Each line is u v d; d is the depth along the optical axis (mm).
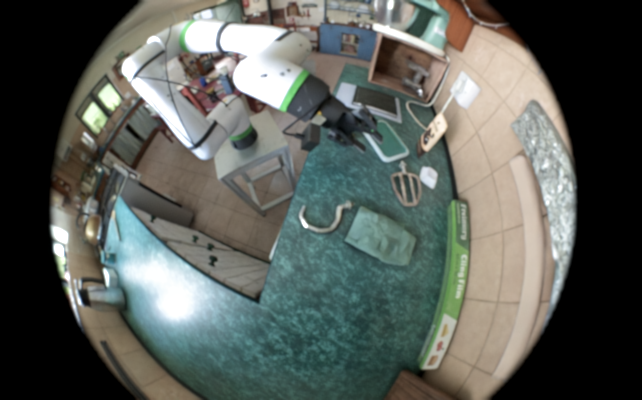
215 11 1423
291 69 214
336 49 2548
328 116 278
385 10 248
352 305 308
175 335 238
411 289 312
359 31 1938
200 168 1516
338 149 460
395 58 554
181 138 368
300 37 222
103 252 219
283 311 304
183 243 568
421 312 285
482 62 152
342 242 363
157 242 350
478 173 294
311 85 233
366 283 326
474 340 119
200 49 215
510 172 162
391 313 293
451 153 445
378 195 405
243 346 260
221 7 1340
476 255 249
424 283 315
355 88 575
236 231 1264
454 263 278
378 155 453
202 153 453
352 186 415
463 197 359
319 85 239
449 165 442
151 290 284
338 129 322
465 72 268
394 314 292
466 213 312
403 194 397
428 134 376
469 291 225
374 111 528
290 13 1913
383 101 538
